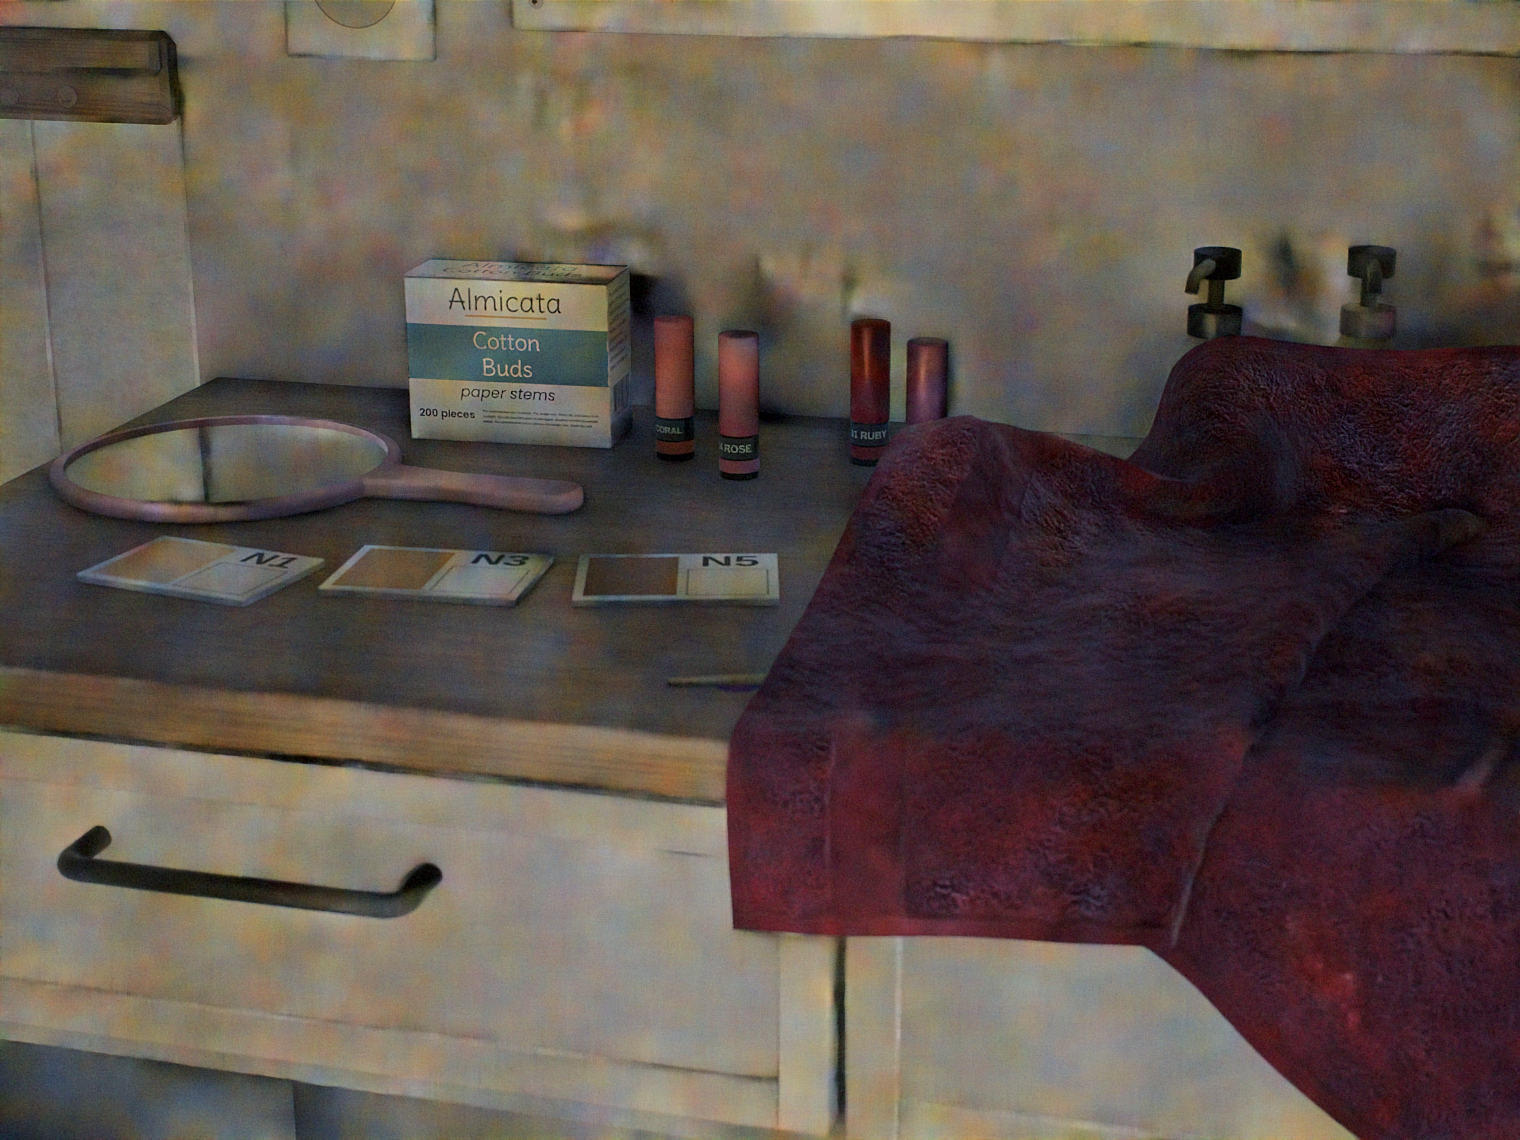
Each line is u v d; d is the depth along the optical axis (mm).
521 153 1349
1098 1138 926
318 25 1345
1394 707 912
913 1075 943
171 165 1402
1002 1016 926
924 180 1296
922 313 1317
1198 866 852
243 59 1376
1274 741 894
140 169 1407
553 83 1333
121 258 1427
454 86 1348
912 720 909
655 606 1050
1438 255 1239
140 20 1385
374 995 996
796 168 1312
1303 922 854
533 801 946
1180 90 1248
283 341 1420
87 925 1023
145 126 1399
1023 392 1315
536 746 931
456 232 1373
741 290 1339
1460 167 1224
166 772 986
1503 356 1131
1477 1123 844
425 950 984
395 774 960
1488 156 1219
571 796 942
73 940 1027
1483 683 922
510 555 1105
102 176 1415
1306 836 851
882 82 1286
